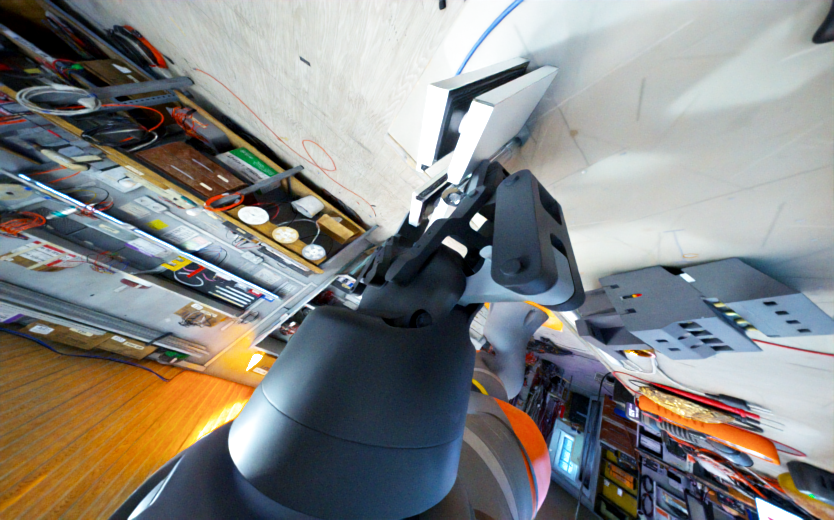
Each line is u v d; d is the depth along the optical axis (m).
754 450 0.390
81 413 0.985
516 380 0.603
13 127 1.122
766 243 0.125
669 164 0.115
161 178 1.209
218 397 1.515
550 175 0.152
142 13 1.065
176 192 1.380
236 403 1.550
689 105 0.094
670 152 0.110
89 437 0.913
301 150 1.494
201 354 1.558
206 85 1.351
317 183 1.854
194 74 1.308
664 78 0.091
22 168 1.318
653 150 0.113
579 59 0.097
